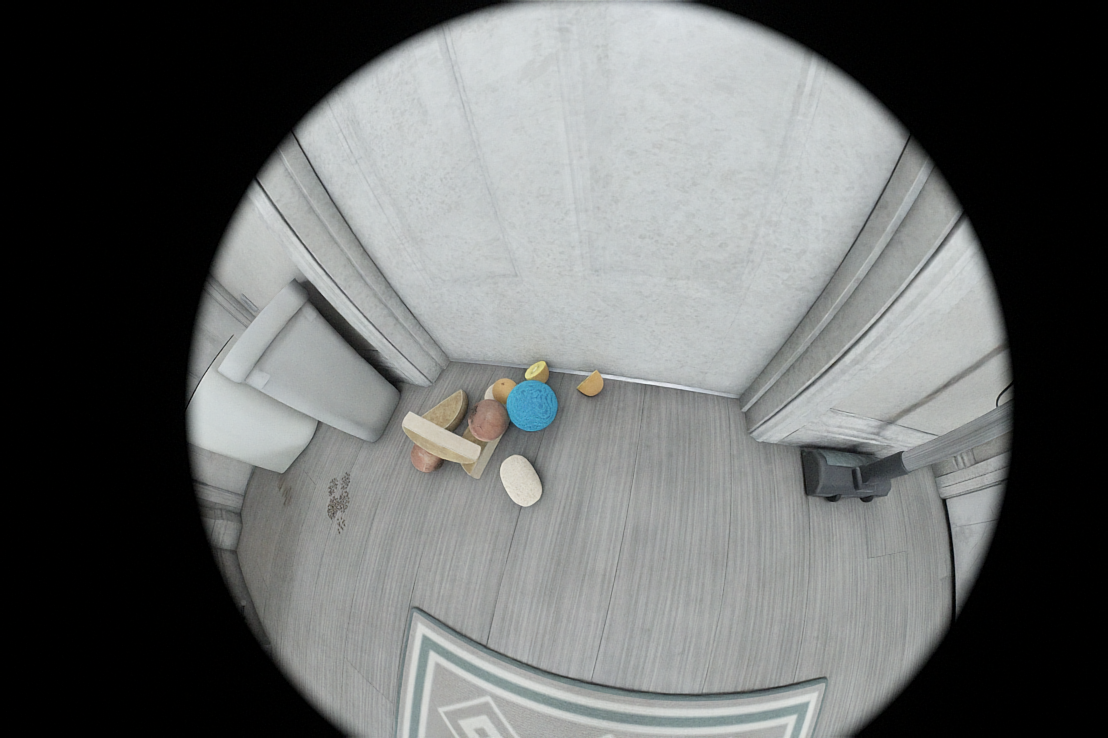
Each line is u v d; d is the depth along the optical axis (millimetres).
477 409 332
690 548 297
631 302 290
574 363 446
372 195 155
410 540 311
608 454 383
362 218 180
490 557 304
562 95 91
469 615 253
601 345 383
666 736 136
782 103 59
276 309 144
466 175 159
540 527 328
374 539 306
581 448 392
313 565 251
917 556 179
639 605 261
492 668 205
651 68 65
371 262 251
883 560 208
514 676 200
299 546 266
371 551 292
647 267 246
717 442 379
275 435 314
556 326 361
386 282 296
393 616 233
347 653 165
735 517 312
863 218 98
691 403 421
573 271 263
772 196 130
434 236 227
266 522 277
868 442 274
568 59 64
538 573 292
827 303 177
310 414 251
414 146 115
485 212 203
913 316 87
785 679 156
